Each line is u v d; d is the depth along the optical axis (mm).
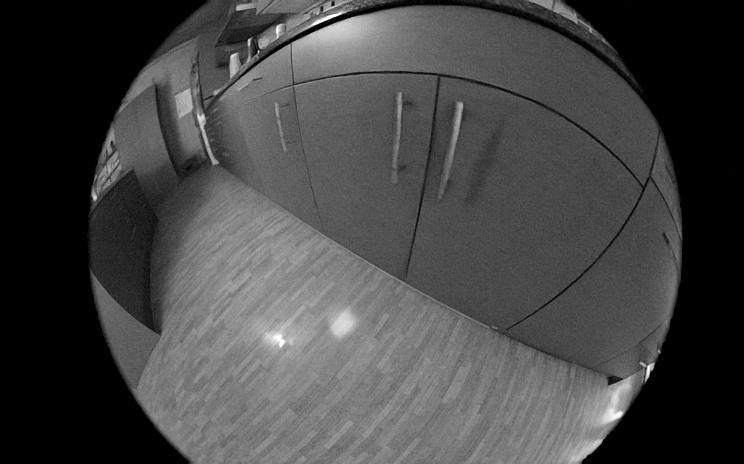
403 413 425
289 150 539
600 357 223
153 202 1290
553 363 457
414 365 550
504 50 115
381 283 783
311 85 319
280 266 816
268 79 359
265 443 253
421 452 306
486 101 189
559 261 253
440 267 480
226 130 827
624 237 120
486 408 401
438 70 191
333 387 481
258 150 685
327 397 452
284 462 209
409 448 322
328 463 254
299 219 1033
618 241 135
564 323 306
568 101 106
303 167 555
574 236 209
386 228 509
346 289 757
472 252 384
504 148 219
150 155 889
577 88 81
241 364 469
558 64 77
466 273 435
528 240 281
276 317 641
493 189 273
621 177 93
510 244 312
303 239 941
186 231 959
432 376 518
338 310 690
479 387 467
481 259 380
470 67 164
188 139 1744
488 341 592
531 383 426
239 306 645
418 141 298
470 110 212
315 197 629
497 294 411
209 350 460
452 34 134
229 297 665
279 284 749
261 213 1093
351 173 448
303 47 242
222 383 380
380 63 223
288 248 895
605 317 195
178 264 735
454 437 337
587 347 266
